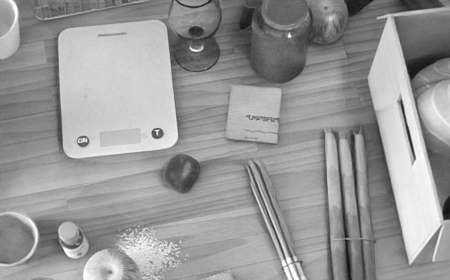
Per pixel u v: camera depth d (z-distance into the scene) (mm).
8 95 1337
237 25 1387
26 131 1313
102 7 1382
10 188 1277
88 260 1235
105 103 1312
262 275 1227
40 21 1389
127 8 1399
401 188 1225
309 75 1352
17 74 1352
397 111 1195
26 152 1300
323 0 1330
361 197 1256
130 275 1164
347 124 1319
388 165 1284
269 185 1257
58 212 1263
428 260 1220
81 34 1359
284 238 1241
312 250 1241
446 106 1182
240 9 1399
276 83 1346
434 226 1085
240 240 1247
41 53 1366
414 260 1209
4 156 1297
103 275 1160
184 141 1308
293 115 1325
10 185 1279
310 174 1287
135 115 1305
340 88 1343
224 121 1321
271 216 1233
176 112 1326
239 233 1251
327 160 1276
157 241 1246
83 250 1216
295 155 1299
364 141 1308
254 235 1250
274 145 1305
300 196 1273
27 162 1294
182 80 1348
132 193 1275
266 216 1241
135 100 1314
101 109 1308
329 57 1365
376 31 1383
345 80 1349
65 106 1310
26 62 1360
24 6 1400
